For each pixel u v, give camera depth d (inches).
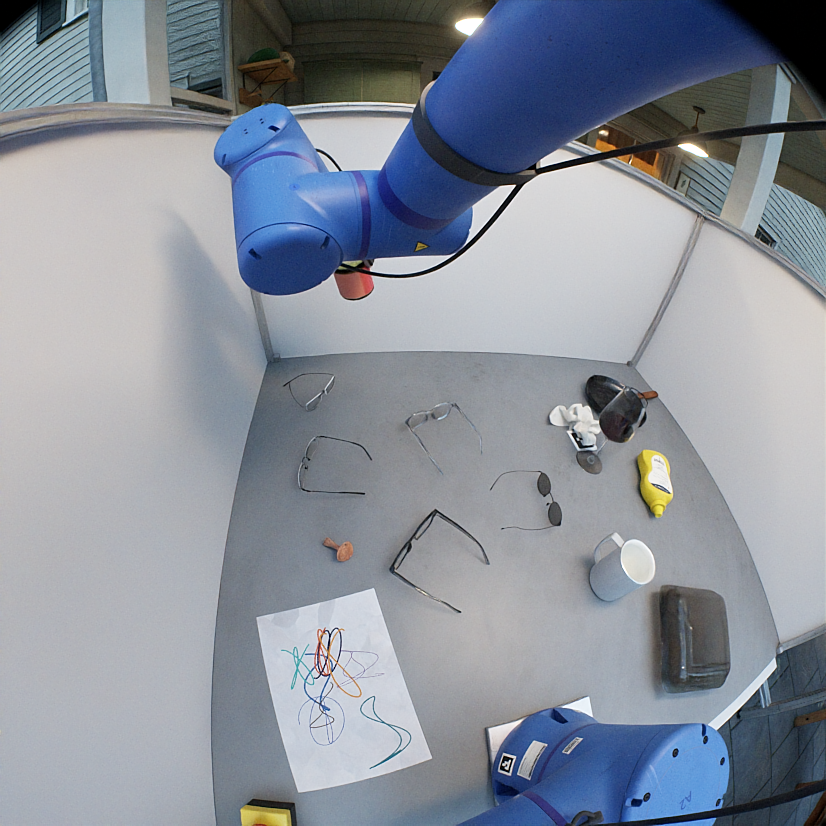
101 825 3.50
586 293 31.14
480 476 26.34
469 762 13.45
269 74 28.75
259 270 9.66
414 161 6.54
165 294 13.84
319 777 12.80
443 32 37.28
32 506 6.12
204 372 19.54
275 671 16.75
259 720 14.71
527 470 26.84
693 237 22.07
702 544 21.57
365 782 12.76
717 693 12.78
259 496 24.58
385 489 25.36
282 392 32.29
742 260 16.72
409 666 17.36
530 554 22.01
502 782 11.30
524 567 21.40
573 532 23.07
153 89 11.24
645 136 51.63
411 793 12.33
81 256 7.23
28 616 5.09
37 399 6.40
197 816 8.72
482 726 14.85
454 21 32.15
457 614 19.43
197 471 18.43
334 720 15.13
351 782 12.72
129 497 11.51
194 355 17.97
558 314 33.67
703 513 23.74
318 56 43.22
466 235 11.34
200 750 11.93
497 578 20.94
